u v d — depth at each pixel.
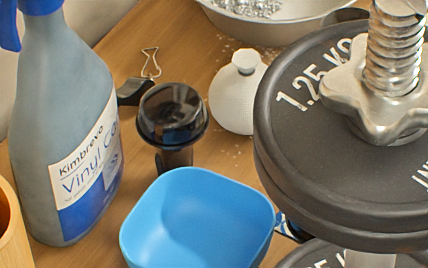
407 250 0.557
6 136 1.055
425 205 0.538
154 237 0.891
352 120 0.566
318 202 0.545
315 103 0.582
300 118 0.576
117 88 1.003
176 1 1.071
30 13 0.756
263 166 0.576
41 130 0.805
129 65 1.020
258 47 1.032
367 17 0.926
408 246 0.555
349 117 0.568
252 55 0.926
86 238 0.904
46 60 0.785
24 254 0.737
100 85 0.843
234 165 0.948
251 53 0.928
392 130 0.542
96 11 1.103
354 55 0.568
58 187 0.839
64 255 0.894
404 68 0.538
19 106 0.804
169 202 0.902
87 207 0.879
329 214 0.547
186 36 1.042
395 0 0.521
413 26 0.519
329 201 0.541
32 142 0.809
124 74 1.013
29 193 0.847
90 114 0.834
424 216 0.539
